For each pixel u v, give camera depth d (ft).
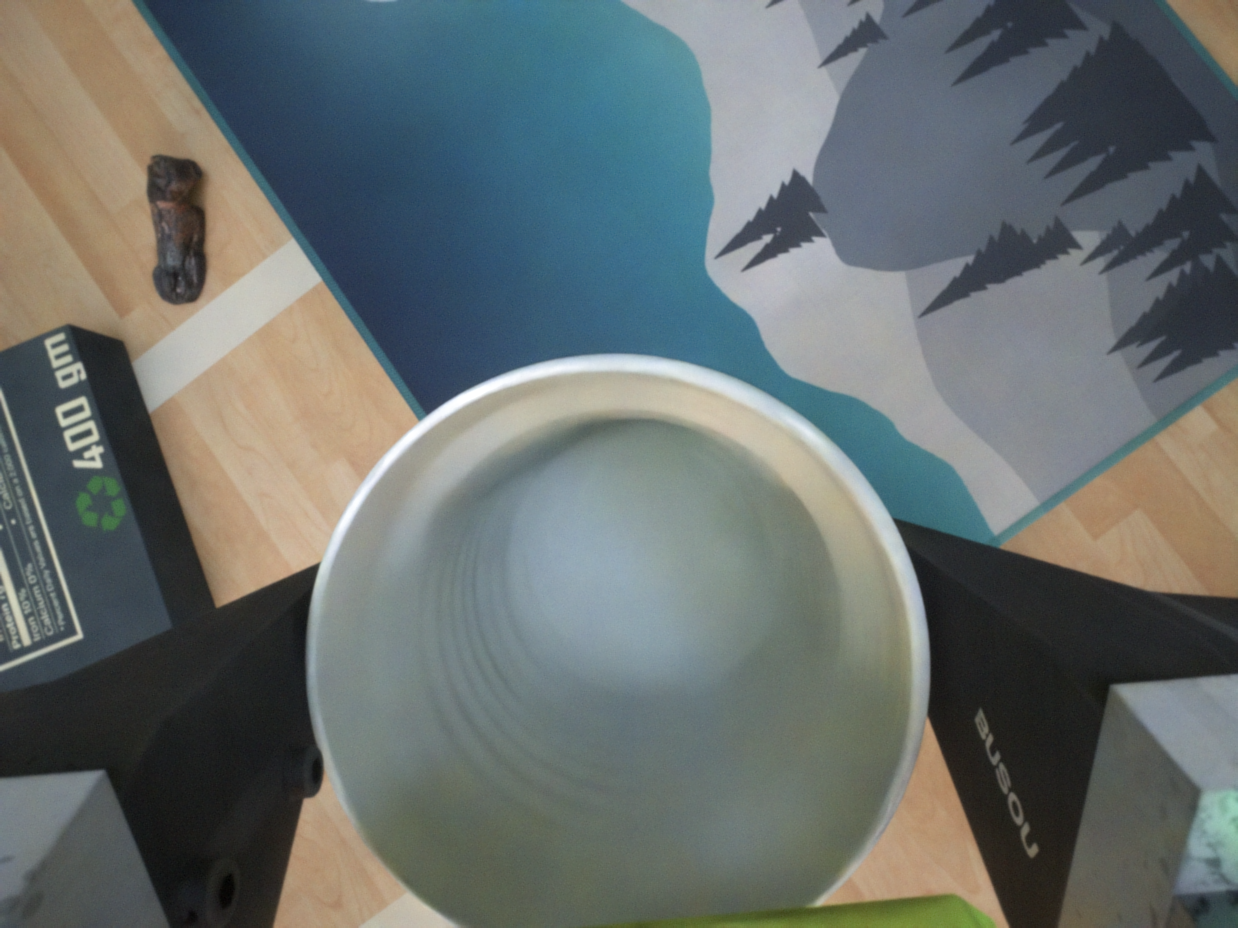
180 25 1.278
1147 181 1.184
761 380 1.192
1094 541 1.160
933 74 1.212
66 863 0.198
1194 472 1.160
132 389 1.224
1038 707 0.261
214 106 1.265
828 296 1.196
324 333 1.239
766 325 1.197
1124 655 0.245
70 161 1.280
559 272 1.218
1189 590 1.149
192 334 1.249
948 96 1.208
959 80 1.209
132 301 1.258
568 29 1.245
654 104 1.230
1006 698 0.282
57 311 1.263
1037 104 1.201
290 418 1.232
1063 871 0.254
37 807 0.205
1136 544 1.157
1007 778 0.284
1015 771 0.280
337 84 1.257
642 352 1.203
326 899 1.178
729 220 1.211
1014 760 0.280
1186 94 1.191
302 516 1.220
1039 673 0.259
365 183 1.244
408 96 1.250
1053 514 1.166
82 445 1.124
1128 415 1.162
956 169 1.200
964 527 1.162
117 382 1.195
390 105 1.251
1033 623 0.270
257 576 1.217
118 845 0.218
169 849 0.241
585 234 1.221
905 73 1.214
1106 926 0.233
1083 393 1.167
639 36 1.239
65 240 1.271
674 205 1.217
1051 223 1.187
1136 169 1.186
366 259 1.235
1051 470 1.162
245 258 1.254
